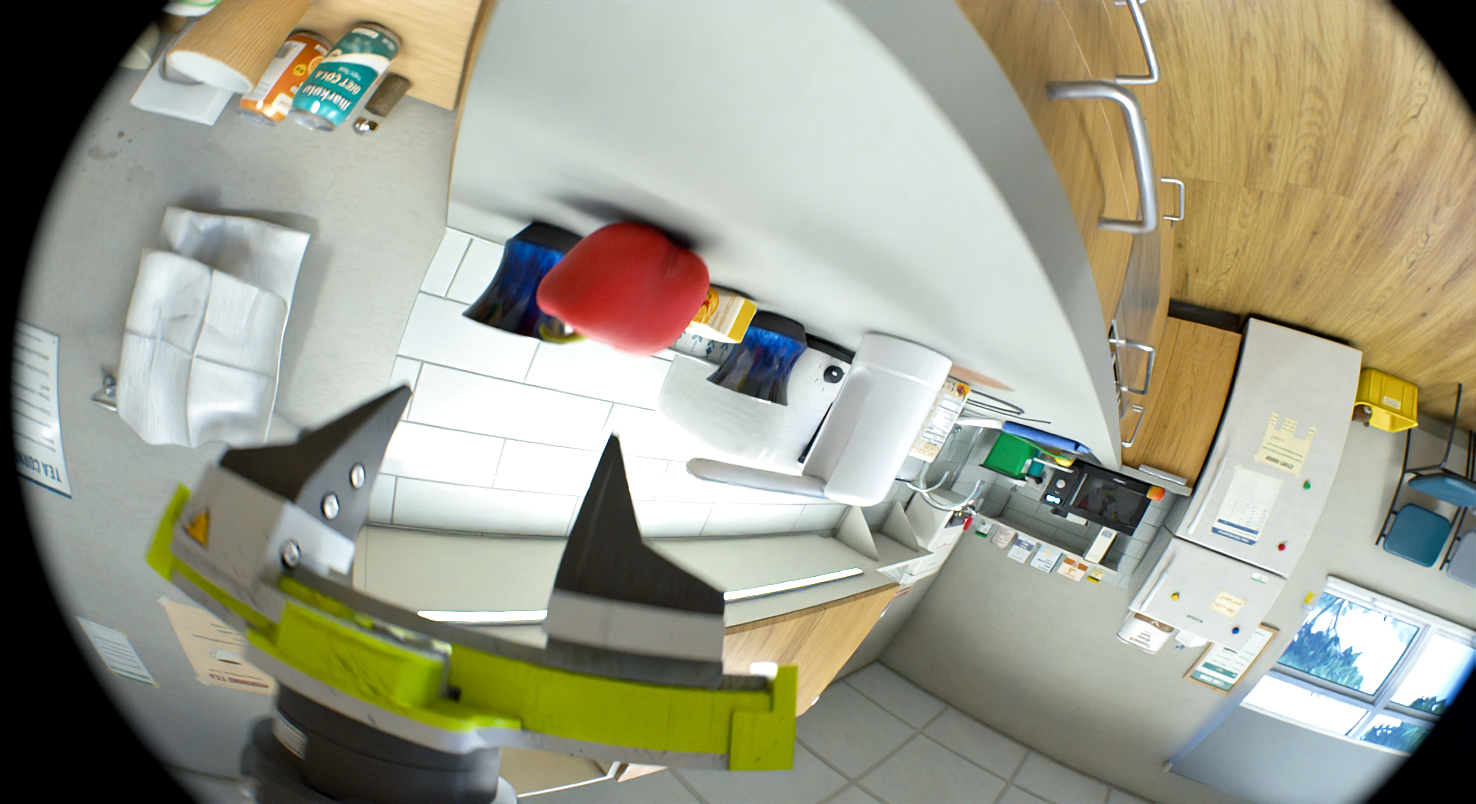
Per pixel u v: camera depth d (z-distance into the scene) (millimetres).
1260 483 974
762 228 154
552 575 577
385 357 436
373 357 425
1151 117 366
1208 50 340
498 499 602
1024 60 115
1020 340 184
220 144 167
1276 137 417
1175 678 1194
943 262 127
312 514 70
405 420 478
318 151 276
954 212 91
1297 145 389
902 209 100
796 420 495
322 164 288
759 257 202
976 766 1329
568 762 577
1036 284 114
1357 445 914
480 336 518
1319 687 634
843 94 59
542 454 633
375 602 67
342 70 159
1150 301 595
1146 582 1166
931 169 76
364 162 326
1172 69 445
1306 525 791
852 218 117
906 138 67
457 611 401
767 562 907
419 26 173
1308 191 472
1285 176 492
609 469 114
